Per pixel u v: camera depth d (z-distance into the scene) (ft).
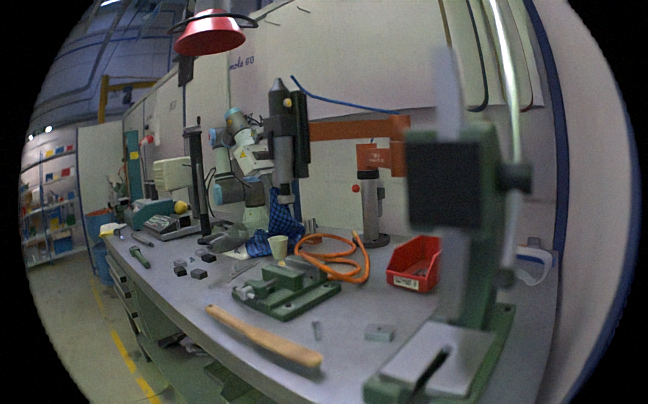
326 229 3.986
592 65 0.520
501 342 1.143
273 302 1.909
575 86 1.096
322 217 4.235
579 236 1.310
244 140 3.262
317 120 3.995
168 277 2.558
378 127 2.252
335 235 3.404
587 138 1.003
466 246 1.003
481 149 0.793
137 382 4.272
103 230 4.357
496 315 1.382
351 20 3.299
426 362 1.069
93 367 4.089
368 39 3.227
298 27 3.820
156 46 26.400
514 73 0.970
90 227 8.331
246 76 4.755
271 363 1.409
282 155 2.126
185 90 6.235
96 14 17.171
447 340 1.192
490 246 1.216
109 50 21.590
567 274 1.660
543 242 2.476
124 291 3.631
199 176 3.544
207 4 2.929
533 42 2.100
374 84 3.316
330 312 1.929
